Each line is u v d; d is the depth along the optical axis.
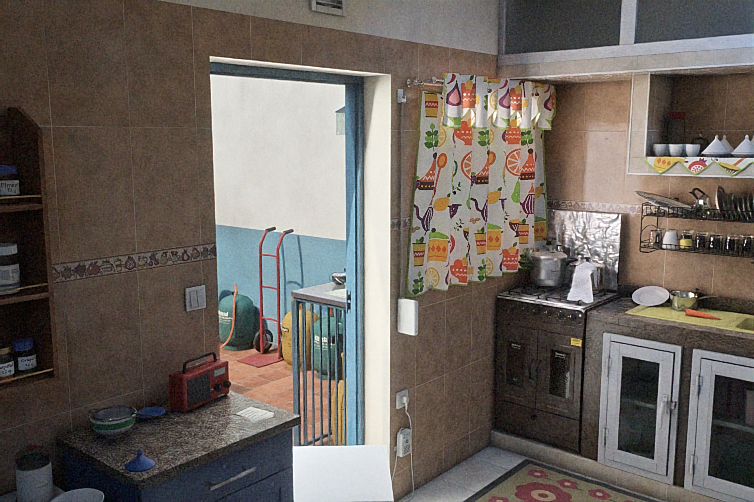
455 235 3.710
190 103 2.456
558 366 4.040
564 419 3.926
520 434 4.178
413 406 3.621
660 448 3.582
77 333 2.232
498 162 3.876
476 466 3.975
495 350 4.185
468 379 3.992
